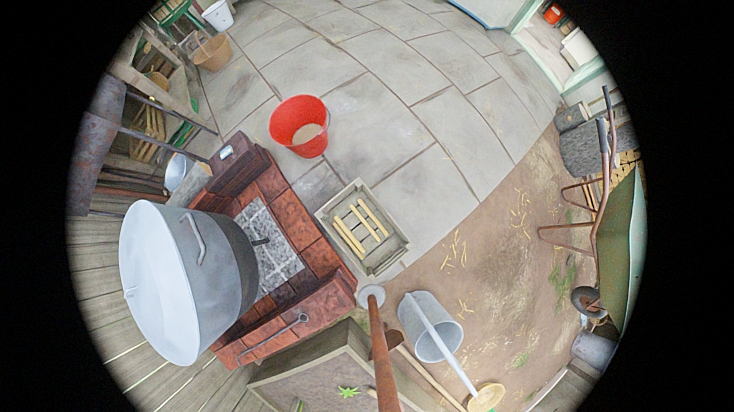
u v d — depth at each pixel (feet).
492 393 2.279
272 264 2.351
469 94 2.550
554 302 2.361
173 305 0.668
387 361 1.057
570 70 2.539
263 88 2.618
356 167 2.528
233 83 2.649
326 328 2.469
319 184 2.529
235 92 2.635
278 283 2.344
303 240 2.365
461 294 2.445
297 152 2.166
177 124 1.961
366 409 1.779
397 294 2.469
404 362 2.420
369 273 2.094
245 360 1.680
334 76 2.592
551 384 2.193
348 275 2.309
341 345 1.781
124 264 0.645
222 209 2.338
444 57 2.582
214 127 2.599
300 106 2.047
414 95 2.555
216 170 1.765
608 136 1.081
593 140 1.461
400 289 2.470
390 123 2.545
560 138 2.435
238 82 2.645
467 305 2.435
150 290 0.633
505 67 2.560
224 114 2.622
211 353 1.766
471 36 2.603
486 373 2.354
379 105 2.558
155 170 1.872
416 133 2.533
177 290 0.691
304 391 1.817
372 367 1.748
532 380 2.266
